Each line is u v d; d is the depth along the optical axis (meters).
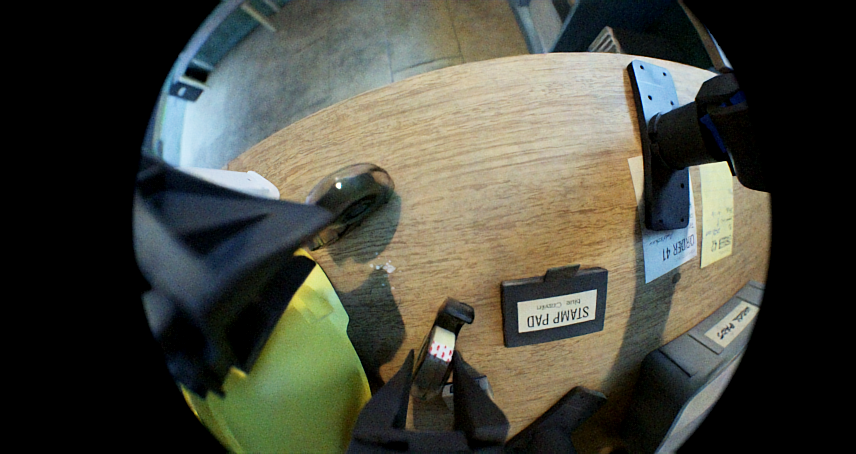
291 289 0.097
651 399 0.145
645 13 0.387
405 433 0.070
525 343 0.173
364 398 0.159
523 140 0.171
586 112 0.162
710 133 0.085
